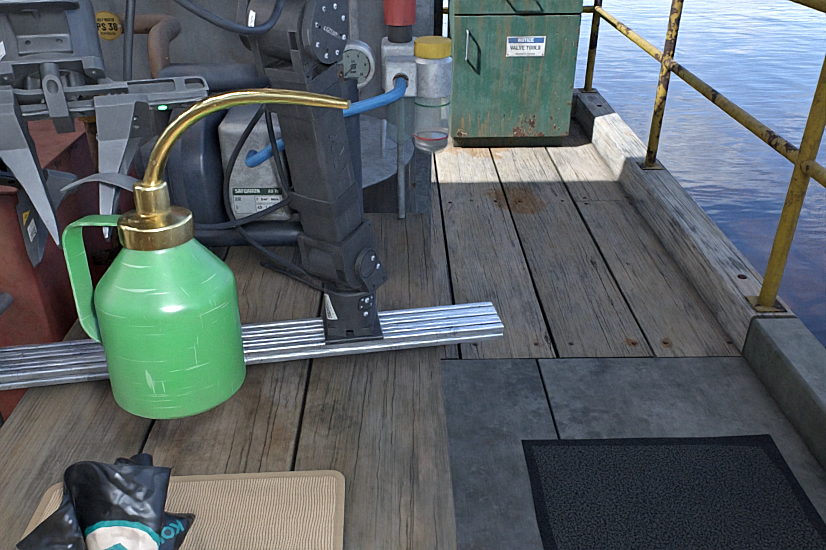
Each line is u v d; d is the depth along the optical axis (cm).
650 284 279.1
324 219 77.5
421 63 92.0
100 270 123.9
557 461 196.8
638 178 337.1
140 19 102.8
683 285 278.3
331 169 73.9
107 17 102.1
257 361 87.2
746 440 204.1
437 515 67.4
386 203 147.5
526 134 404.4
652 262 294.2
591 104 432.5
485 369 232.5
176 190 96.1
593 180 369.7
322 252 81.3
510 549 172.0
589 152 405.1
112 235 118.7
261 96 35.0
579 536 175.2
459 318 92.4
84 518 59.3
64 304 110.7
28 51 41.7
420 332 89.7
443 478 71.4
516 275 285.2
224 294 41.5
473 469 194.4
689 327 253.4
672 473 193.1
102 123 42.6
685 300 268.8
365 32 182.6
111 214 43.4
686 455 198.9
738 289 246.1
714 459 197.7
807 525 178.5
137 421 78.7
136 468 59.3
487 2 370.5
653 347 243.3
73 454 74.4
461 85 390.6
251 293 101.9
